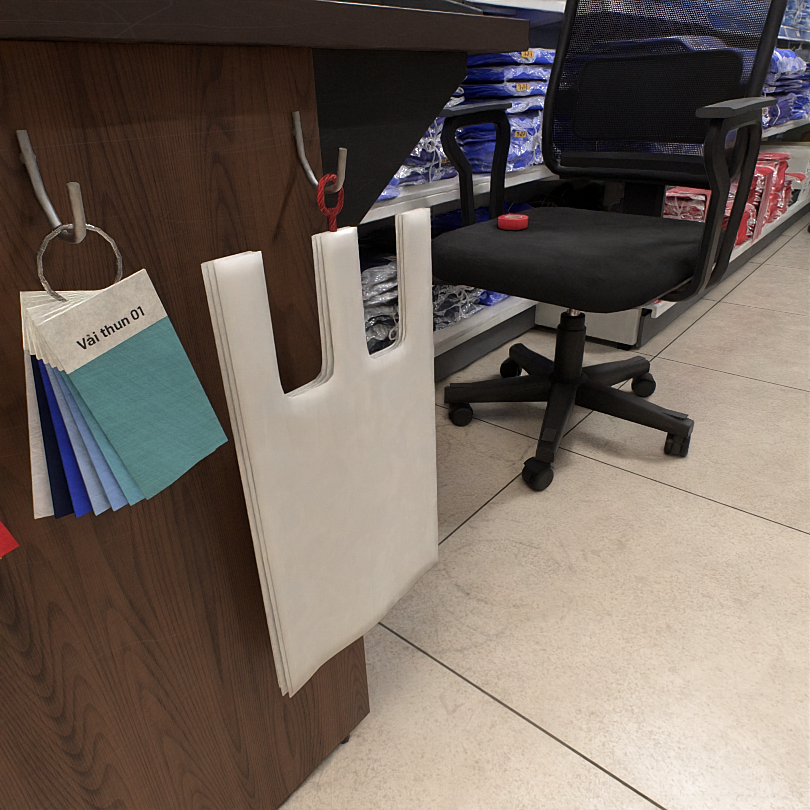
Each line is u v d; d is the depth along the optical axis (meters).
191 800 0.548
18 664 0.388
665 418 1.221
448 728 0.746
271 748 0.619
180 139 0.374
